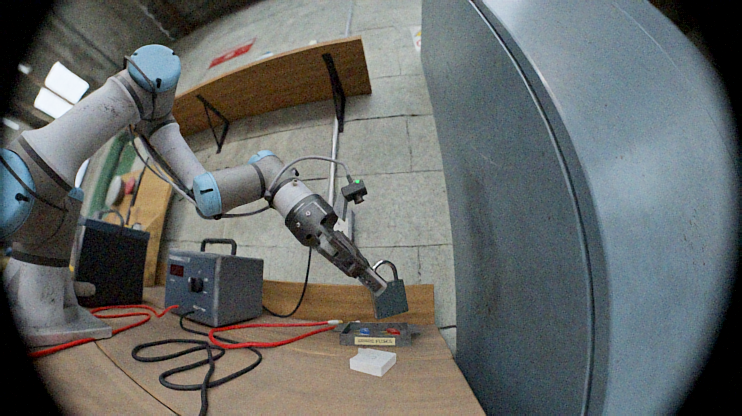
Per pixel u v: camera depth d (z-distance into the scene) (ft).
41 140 0.227
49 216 0.298
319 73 2.083
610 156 0.341
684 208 0.245
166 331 0.795
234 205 0.885
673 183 0.273
